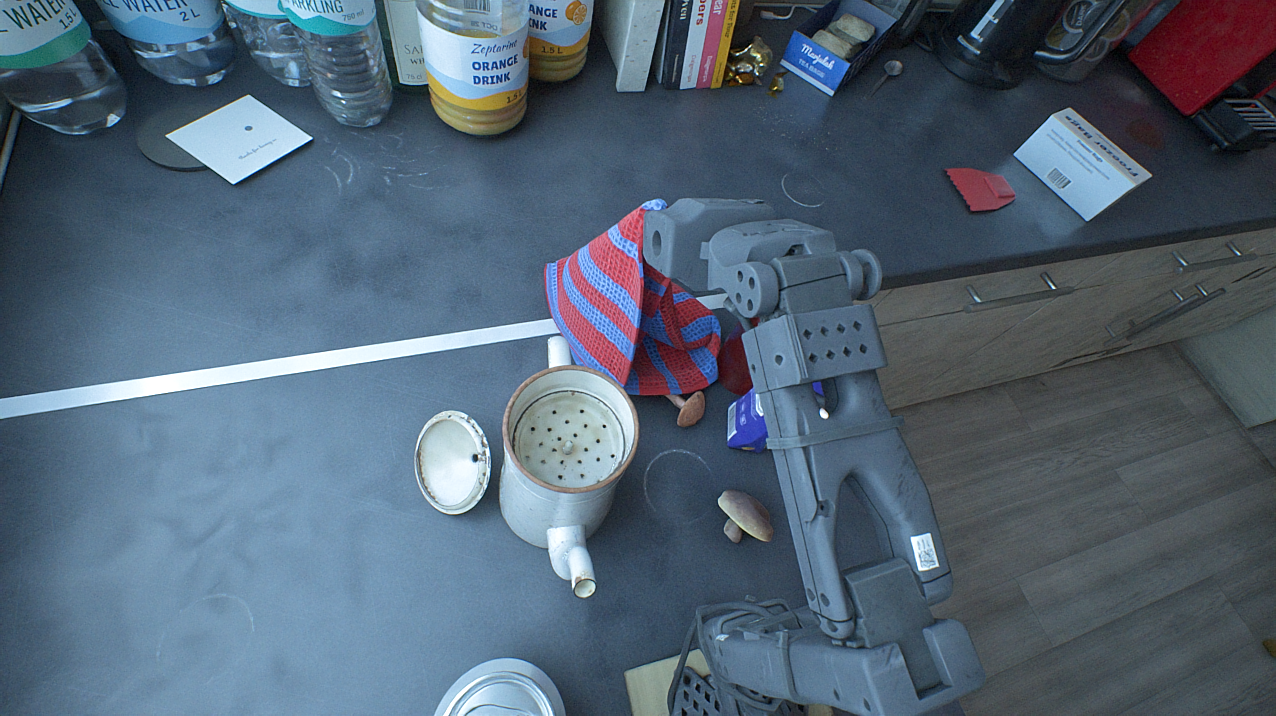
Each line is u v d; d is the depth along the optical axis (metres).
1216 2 0.950
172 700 0.357
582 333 0.501
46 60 0.482
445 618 0.409
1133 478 1.748
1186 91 1.002
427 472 0.453
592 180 0.657
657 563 0.458
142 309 0.477
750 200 0.314
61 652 0.358
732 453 0.520
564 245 0.601
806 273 0.232
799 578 0.475
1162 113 1.026
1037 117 0.931
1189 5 0.984
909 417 1.693
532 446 0.365
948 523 1.544
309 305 0.508
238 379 0.462
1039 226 0.785
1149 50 1.047
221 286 0.501
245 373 0.466
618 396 0.362
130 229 0.510
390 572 0.416
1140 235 0.823
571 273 0.499
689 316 0.558
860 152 0.787
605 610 0.433
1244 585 1.636
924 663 0.211
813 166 0.751
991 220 0.770
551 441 0.369
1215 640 1.530
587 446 0.372
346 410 0.469
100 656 0.361
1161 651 1.483
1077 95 0.996
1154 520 1.686
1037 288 0.953
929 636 0.213
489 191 0.617
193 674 0.366
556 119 0.696
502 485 0.410
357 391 0.478
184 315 0.481
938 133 0.849
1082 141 0.779
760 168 0.727
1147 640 1.490
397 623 0.402
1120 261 0.955
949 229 0.742
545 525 0.391
